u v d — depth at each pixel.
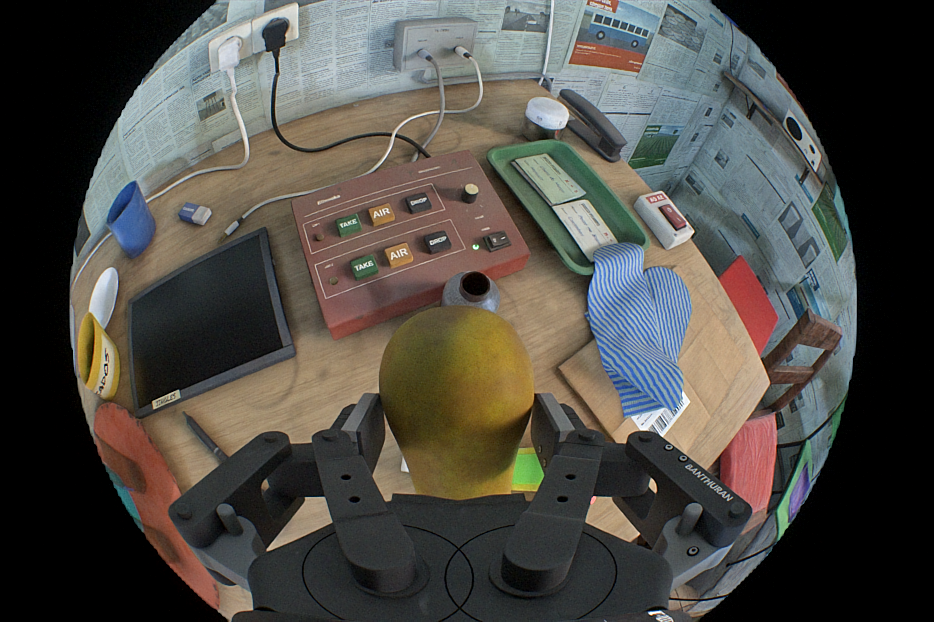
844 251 0.530
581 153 0.503
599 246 0.407
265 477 0.079
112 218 0.266
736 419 0.330
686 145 1.118
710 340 0.372
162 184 0.393
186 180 0.399
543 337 0.351
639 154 1.046
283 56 0.359
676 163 1.217
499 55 0.535
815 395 0.830
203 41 0.228
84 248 0.286
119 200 0.274
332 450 0.093
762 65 0.537
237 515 0.062
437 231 0.343
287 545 0.052
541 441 0.127
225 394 0.281
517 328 0.352
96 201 0.260
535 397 0.141
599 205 0.447
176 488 0.208
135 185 0.285
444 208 0.353
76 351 0.218
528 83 0.601
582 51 0.577
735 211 1.154
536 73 0.596
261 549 0.058
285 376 0.300
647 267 0.413
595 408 0.319
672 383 0.310
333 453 0.091
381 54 0.446
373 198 0.342
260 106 0.416
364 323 0.319
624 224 0.431
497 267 0.348
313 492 0.094
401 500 0.076
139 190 0.284
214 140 0.411
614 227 0.432
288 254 0.359
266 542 0.070
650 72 0.687
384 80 0.496
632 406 0.321
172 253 0.339
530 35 0.509
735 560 0.802
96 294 0.276
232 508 0.057
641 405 0.322
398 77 0.503
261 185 0.402
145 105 0.234
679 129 0.996
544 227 0.388
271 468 0.083
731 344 0.375
